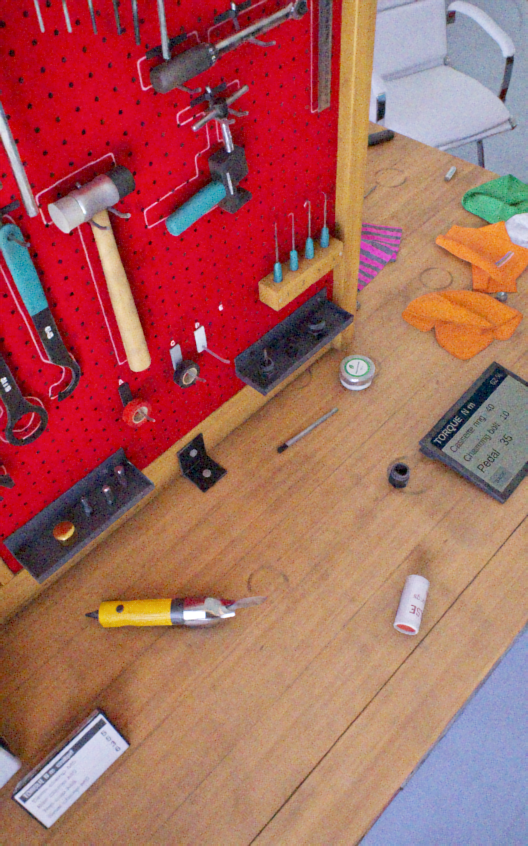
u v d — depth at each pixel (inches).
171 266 38.29
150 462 47.36
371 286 61.53
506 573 44.90
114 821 37.86
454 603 43.94
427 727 39.71
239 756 39.41
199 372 43.85
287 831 37.07
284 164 40.58
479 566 45.30
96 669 42.85
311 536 47.34
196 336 43.14
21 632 44.56
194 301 41.40
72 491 42.57
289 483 49.95
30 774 37.73
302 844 36.68
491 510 47.66
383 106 101.16
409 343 57.23
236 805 37.96
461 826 66.43
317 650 42.70
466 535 46.67
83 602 45.52
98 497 43.94
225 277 42.31
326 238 46.04
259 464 51.08
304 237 46.14
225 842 36.95
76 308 35.16
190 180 35.82
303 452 51.47
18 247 29.67
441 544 46.39
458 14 164.51
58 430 38.85
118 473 42.94
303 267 45.53
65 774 37.58
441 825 66.58
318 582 45.33
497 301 58.53
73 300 34.46
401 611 42.51
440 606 43.87
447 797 67.95
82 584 46.28
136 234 35.13
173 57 30.14
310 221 43.98
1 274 30.62
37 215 30.32
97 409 40.31
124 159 32.07
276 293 44.31
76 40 27.29
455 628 42.98
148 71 30.45
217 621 42.82
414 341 57.33
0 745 36.98
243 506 49.06
